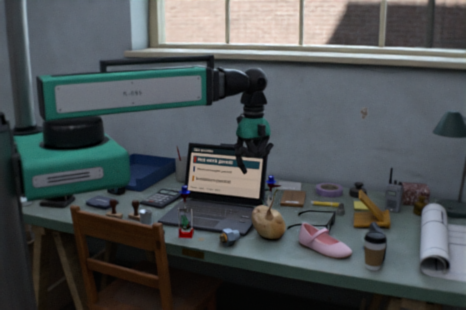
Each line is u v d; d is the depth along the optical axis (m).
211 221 1.721
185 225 1.606
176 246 1.583
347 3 7.647
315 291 2.325
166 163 2.367
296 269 1.434
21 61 1.162
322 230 1.512
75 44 2.507
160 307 1.770
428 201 1.857
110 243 2.527
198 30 8.758
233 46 2.355
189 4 8.697
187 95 1.180
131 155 2.414
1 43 2.710
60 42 2.542
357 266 1.423
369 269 1.398
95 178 1.036
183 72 1.162
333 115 2.080
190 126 2.363
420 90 1.915
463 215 1.739
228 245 1.564
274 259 1.476
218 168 1.897
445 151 1.934
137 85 1.117
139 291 1.876
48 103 1.035
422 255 1.369
